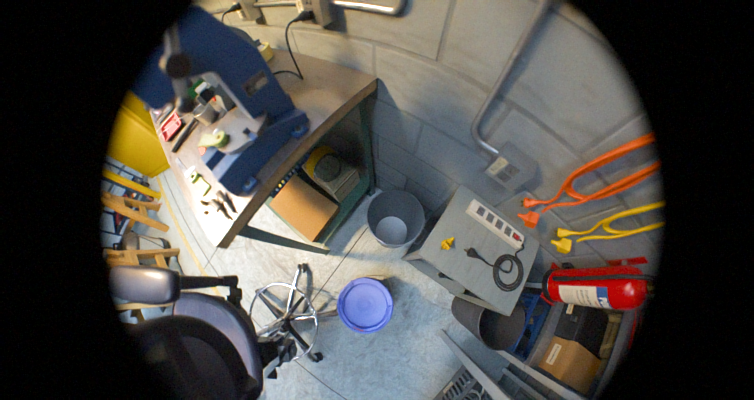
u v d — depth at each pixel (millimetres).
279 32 485
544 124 295
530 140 348
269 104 323
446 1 214
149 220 1038
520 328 686
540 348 570
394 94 508
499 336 758
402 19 288
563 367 431
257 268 1158
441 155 621
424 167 754
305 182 1078
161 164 1342
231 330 386
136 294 206
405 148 725
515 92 287
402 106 534
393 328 1056
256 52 226
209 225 336
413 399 899
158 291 223
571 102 220
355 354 1002
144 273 225
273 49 566
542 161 365
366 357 996
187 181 374
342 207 1107
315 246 946
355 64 479
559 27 144
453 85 370
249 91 266
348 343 1024
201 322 259
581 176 306
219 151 318
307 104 438
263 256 1185
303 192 1058
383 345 1022
